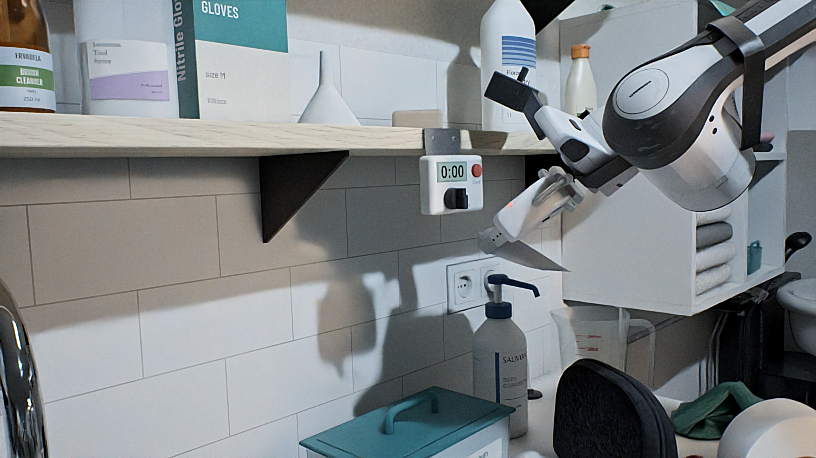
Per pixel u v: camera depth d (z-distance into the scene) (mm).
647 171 604
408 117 826
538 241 1254
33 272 621
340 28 889
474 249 1111
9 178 603
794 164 2209
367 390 943
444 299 1059
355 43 910
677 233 1154
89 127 463
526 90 720
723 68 535
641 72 574
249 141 558
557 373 1291
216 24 640
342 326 904
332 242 885
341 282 899
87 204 654
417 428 809
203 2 629
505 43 939
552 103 1284
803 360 1954
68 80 637
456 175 715
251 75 673
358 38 913
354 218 912
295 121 833
